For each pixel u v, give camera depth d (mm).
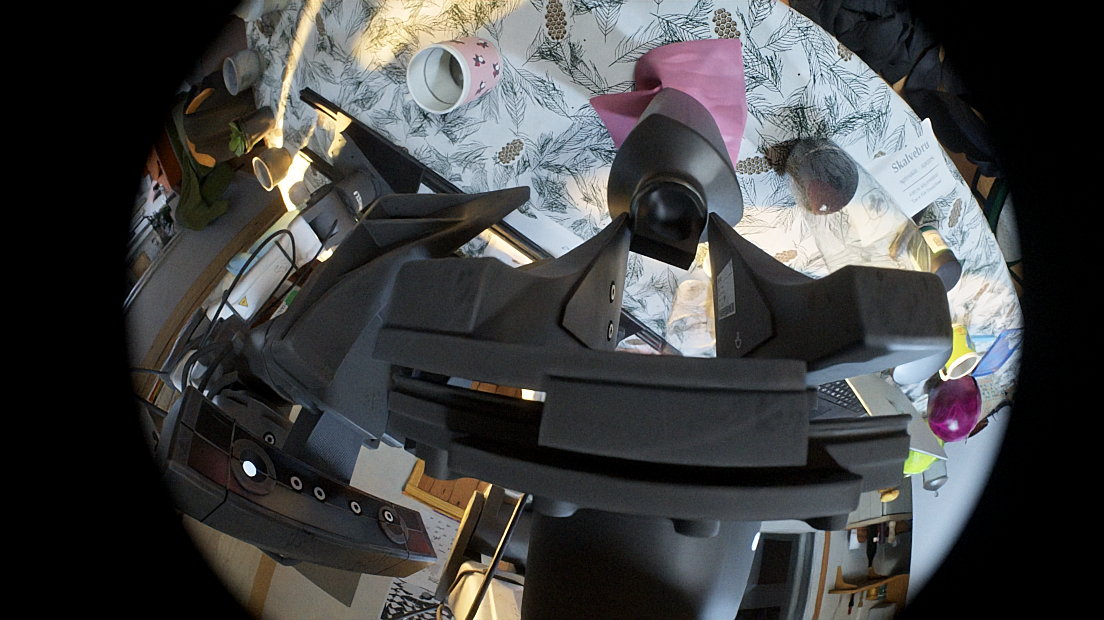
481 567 210
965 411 277
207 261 1120
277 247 293
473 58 239
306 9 218
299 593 589
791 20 167
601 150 349
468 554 227
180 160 879
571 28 245
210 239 1215
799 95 223
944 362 92
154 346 683
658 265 457
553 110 324
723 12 189
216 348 105
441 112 271
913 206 222
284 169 455
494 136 369
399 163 403
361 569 78
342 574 726
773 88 230
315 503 67
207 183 1010
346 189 383
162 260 968
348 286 88
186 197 904
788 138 262
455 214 135
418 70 251
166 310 828
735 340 86
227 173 1144
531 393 402
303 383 77
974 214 175
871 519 935
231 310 244
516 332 50
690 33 219
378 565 83
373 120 379
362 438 106
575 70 281
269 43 255
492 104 334
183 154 876
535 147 368
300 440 81
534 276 55
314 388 82
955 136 336
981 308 244
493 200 137
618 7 217
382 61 300
